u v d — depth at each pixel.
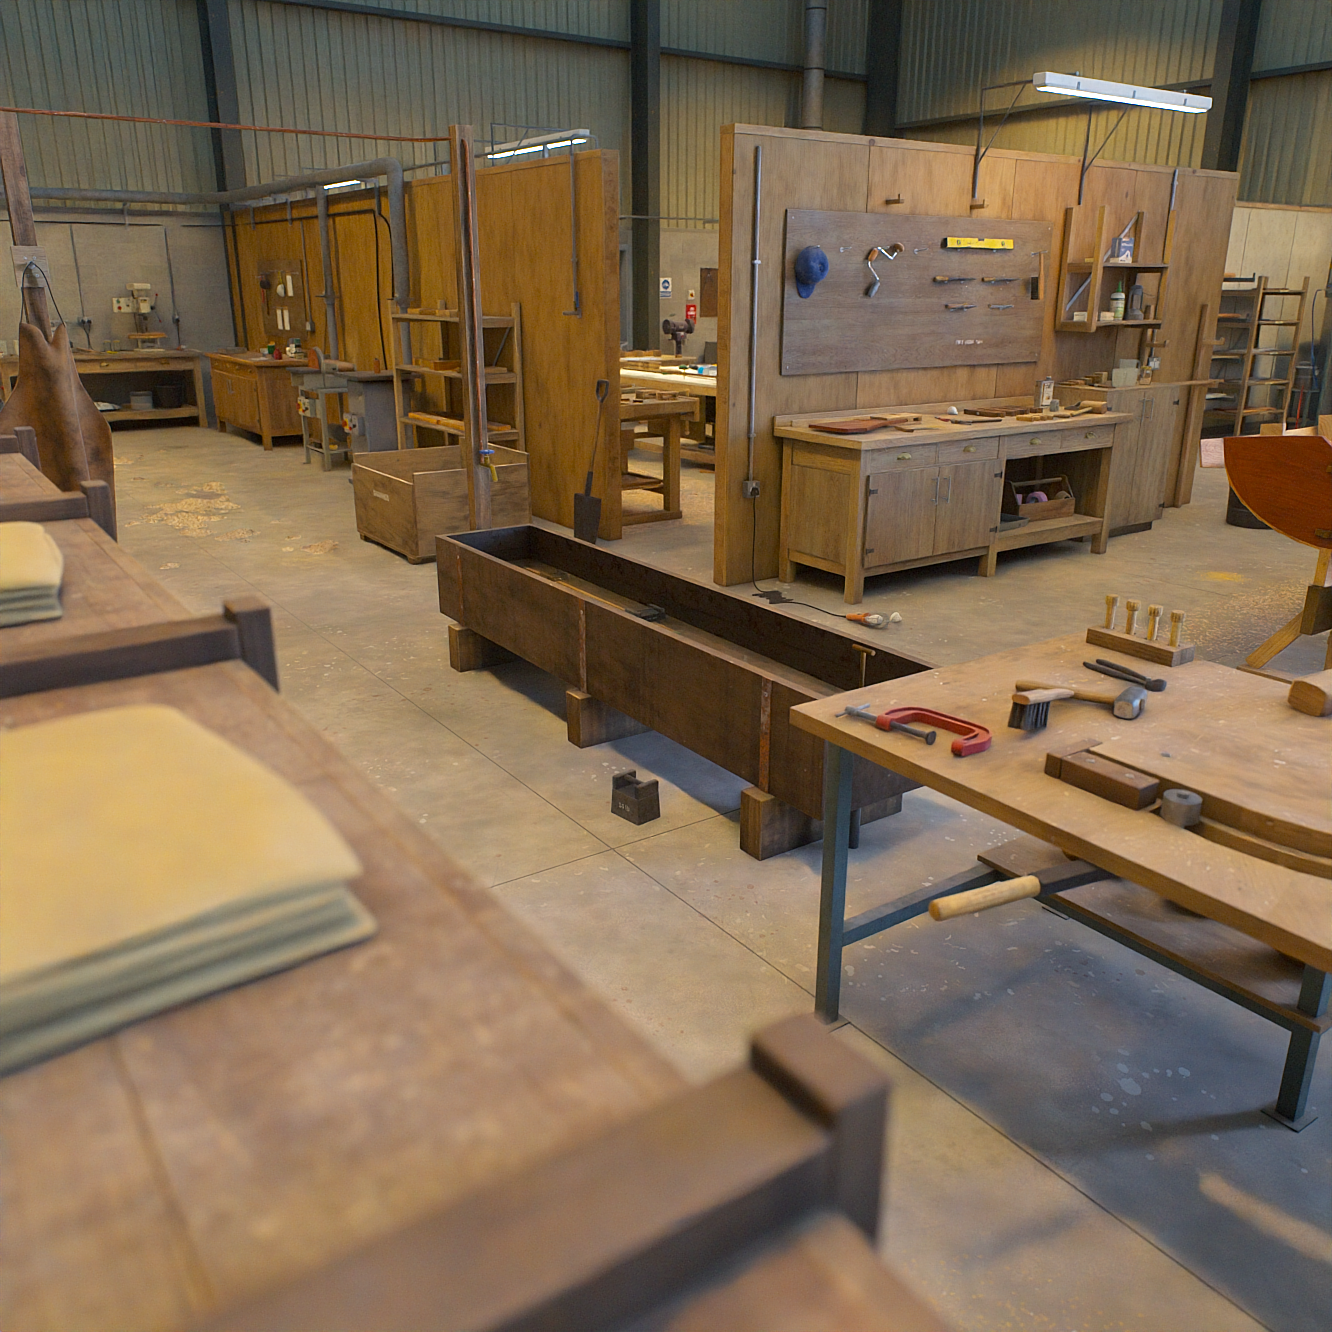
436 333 9.211
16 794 0.713
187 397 13.657
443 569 5.116
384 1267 0.401
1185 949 2.510
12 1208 0.471
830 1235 0.459
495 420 8.629
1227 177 8.130
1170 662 2.715
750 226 5.925
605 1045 0.573
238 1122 0.519
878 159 6.290
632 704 3.962
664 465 8.228
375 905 0.700
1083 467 7.344
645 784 3.629
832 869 2.530
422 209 9.012
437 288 9.046
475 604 4.898
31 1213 0.468
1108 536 7.768
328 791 0.856
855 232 6.309
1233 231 12.214
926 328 6.811
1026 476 7.622
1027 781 2.094
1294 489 4.402
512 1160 0.498
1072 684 2.600
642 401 7.788
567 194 7.239
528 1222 0.420
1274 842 1.866
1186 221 8.000
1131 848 1.847
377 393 9.240
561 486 7.978
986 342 7.138
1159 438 7.705
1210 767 2.045
